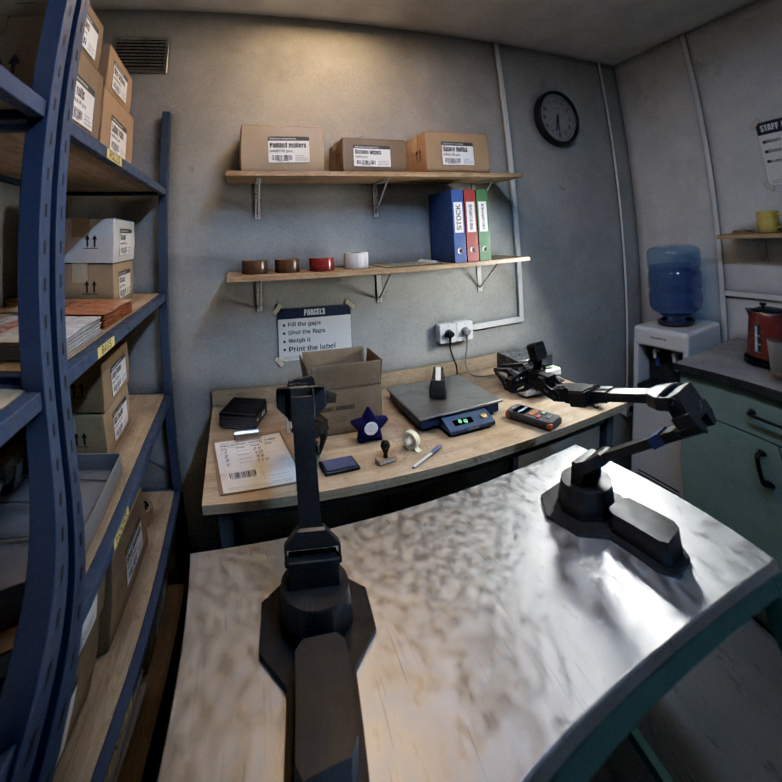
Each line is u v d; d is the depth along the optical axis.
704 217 1.699
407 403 1.275
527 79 2.027
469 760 0.409
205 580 0.628
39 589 0.382
